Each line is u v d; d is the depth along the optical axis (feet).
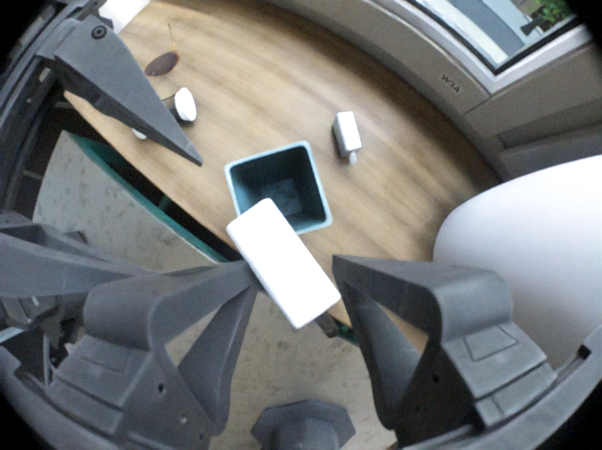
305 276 0.279
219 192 0.975
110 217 0.998
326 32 0.943
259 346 1.075
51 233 0.197
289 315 0.271
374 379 0.193
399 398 0.168
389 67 0.976
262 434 1.088
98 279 0.190
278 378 1.092
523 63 0.420
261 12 0.917
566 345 0.218
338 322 3.859
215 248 3.688
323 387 1.108
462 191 1.025
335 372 1.104
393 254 1.026
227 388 0.190
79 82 0.168
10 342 3.465
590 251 0.208
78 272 0.170
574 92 0.290
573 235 0.261
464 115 0.837
